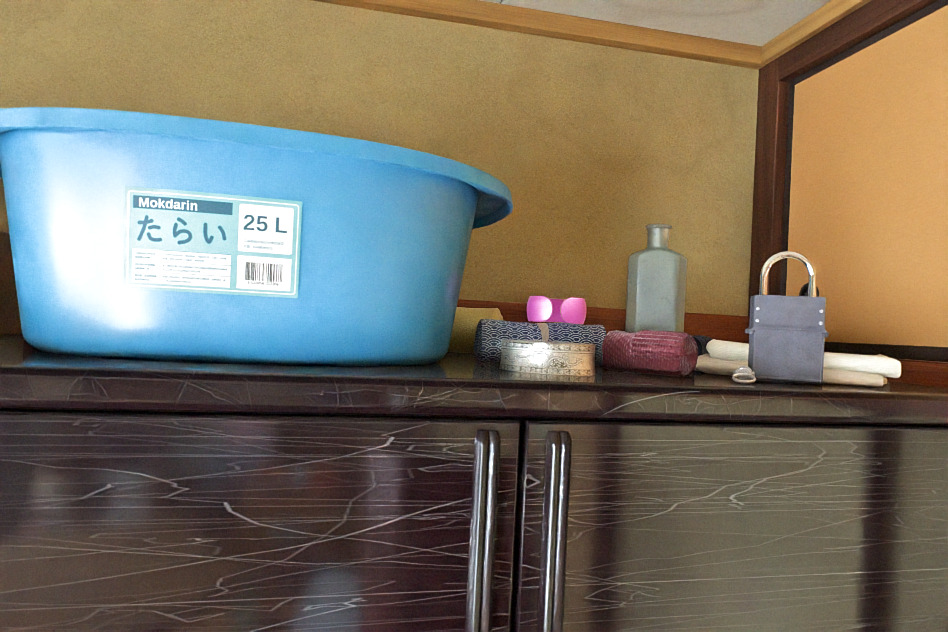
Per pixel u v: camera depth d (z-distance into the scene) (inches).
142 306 19.20
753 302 24.40
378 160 19.55
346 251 20.47
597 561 19.85
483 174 22.55
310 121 40.40
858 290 38.10
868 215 37.65
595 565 19.83
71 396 16.39
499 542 19.17
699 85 46.38
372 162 20.46
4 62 36.71
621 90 45.04
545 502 19.33
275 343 20.09
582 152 44.38
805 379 23.66
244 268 19.55
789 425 21.46
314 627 17.99
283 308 20.03
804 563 21.47
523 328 28.71
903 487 22.35
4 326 30.40
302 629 17.92
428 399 18.40
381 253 21.05
